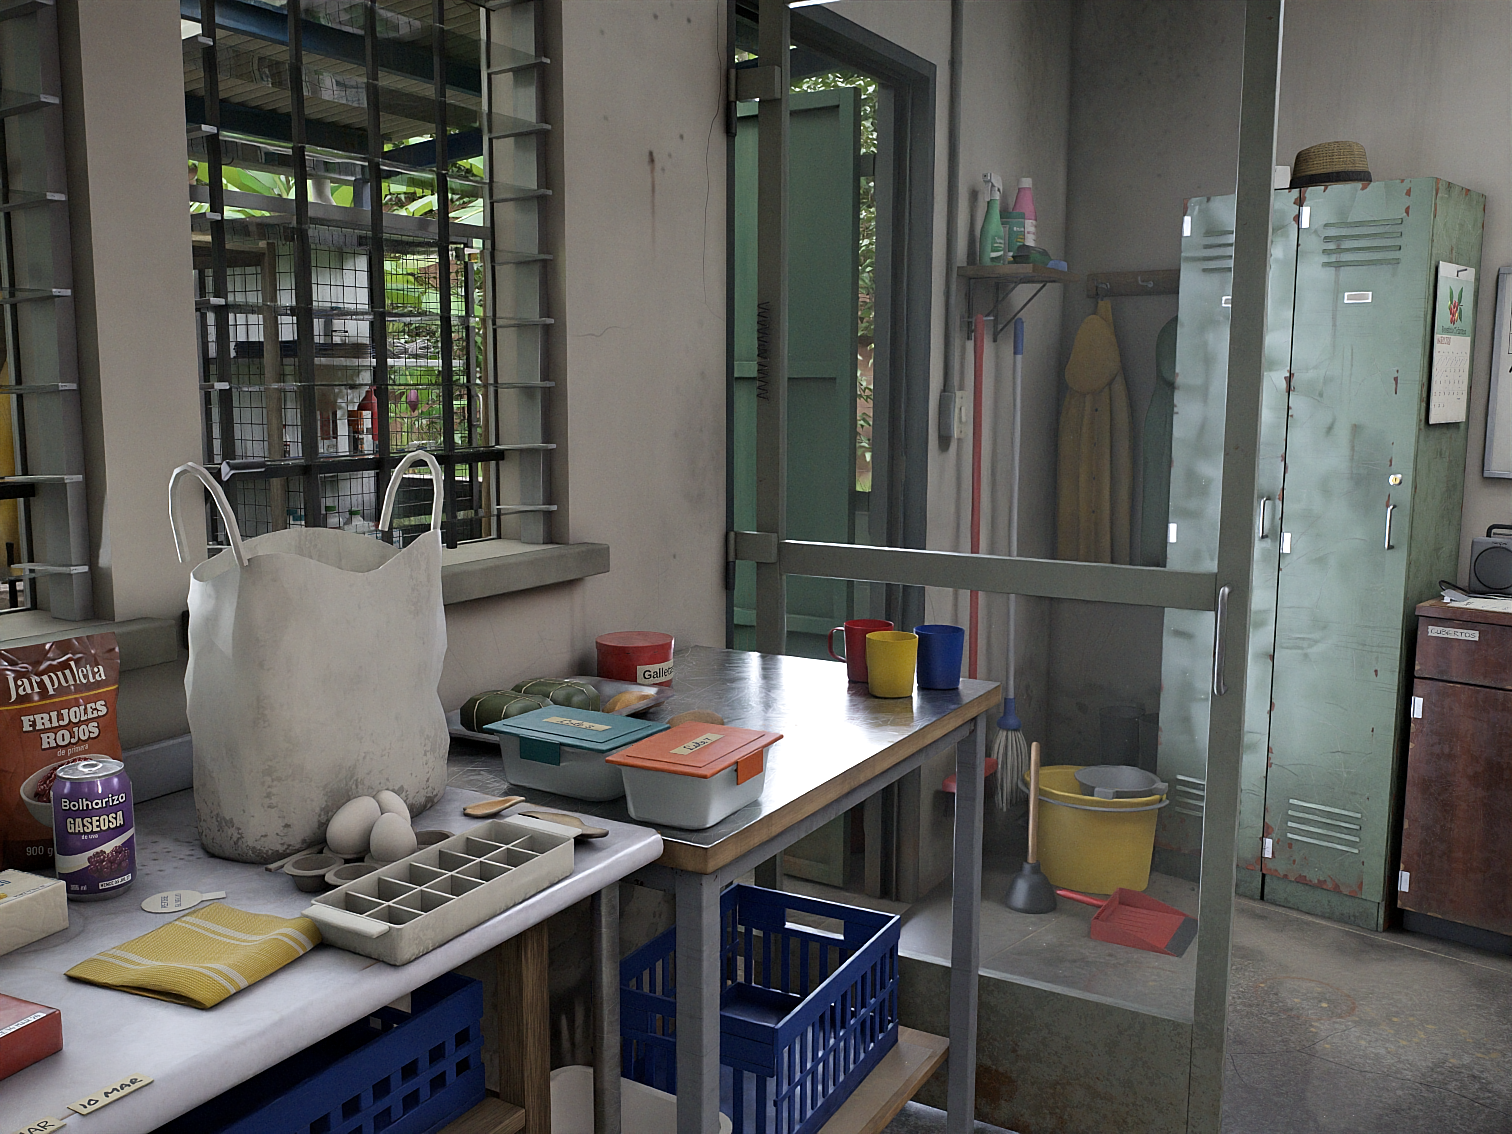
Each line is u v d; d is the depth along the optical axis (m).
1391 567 3.174
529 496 2.114
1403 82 3.439
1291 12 3.610
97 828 1.176
